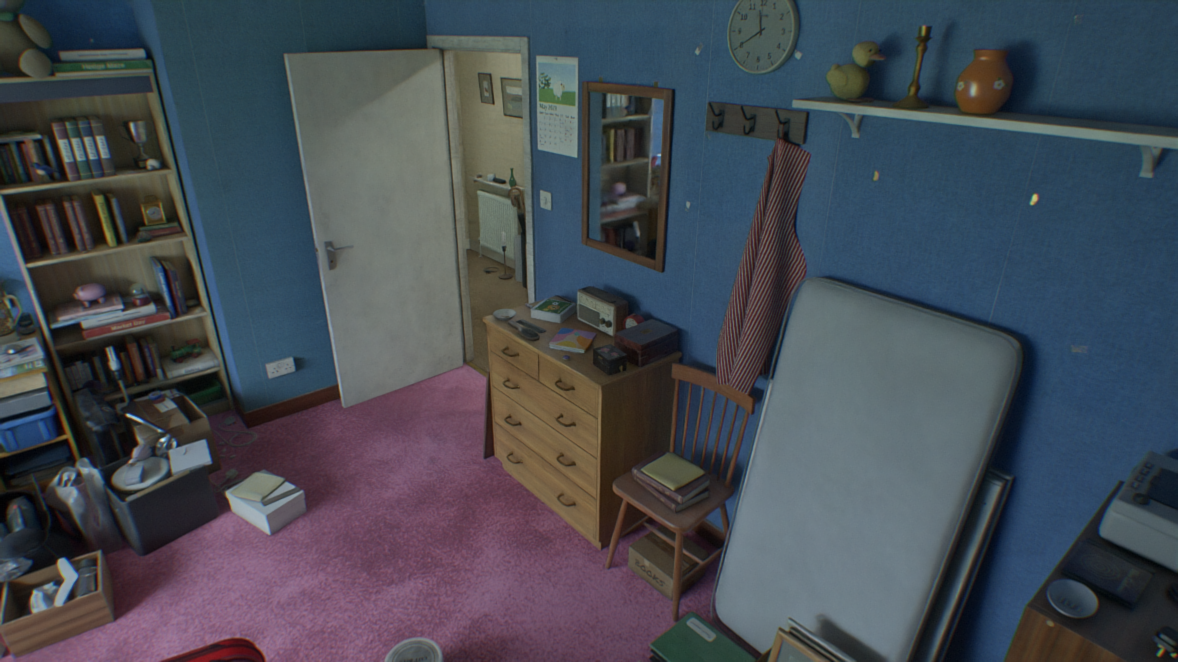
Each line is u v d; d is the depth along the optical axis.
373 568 2.831
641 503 2.528
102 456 3.099
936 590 1.929
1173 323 1.501
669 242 2.694
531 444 3.098
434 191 3.945
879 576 2.022
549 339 2.894
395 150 3.703
